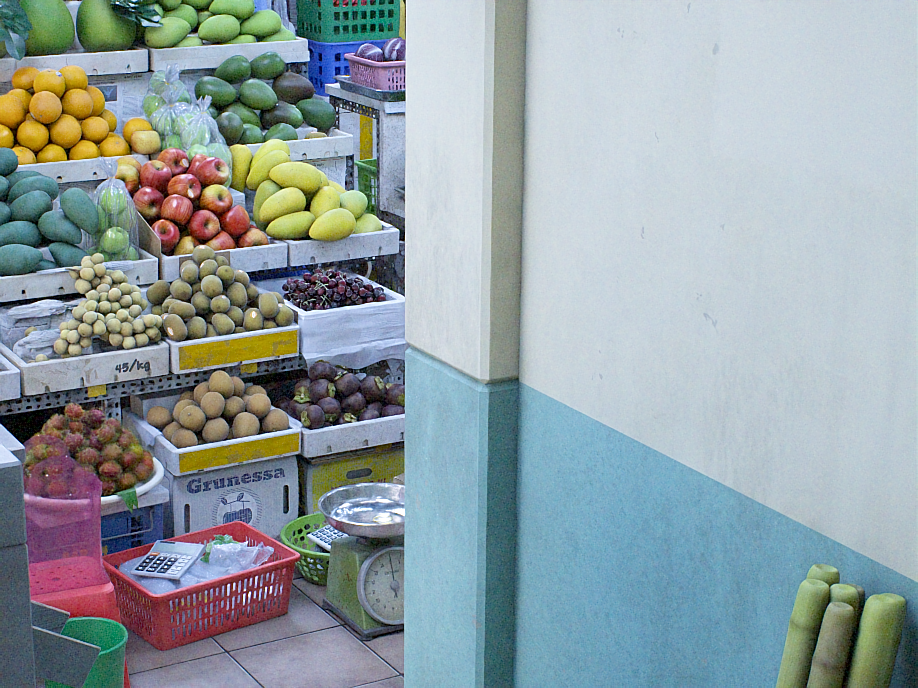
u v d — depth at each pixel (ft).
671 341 6.358
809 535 5.857
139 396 15.956
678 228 6.235
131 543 15.730
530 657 7.496
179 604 14.086
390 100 20.208
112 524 14.771
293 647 14.247
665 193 6.272
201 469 15.364
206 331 15.849
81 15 18.180
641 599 6.736
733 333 6.053
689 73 6.068
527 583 7.436
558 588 7.232
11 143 17.059
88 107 17.427
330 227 16.996
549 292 6.995
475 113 6.967
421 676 8.008
